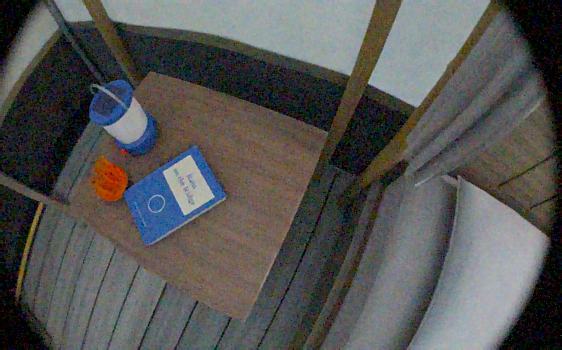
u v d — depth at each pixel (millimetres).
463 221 382
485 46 183
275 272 957
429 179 371
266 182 493
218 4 509
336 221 1022
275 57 604
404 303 408
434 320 322
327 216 1029
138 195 463
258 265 441
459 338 278
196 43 675
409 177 526
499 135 202
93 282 915
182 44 694
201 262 442
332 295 608
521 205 436
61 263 938
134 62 934
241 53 650
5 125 642
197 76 833
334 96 661
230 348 846
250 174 498
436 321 317
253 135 526
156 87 575
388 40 418
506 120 167
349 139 814
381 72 504
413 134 384
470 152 259
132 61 869
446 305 321
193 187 469
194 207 456
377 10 321
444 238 447
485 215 356
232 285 429
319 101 708
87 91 1121
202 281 430
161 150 517
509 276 287
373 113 642
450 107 255
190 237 458
